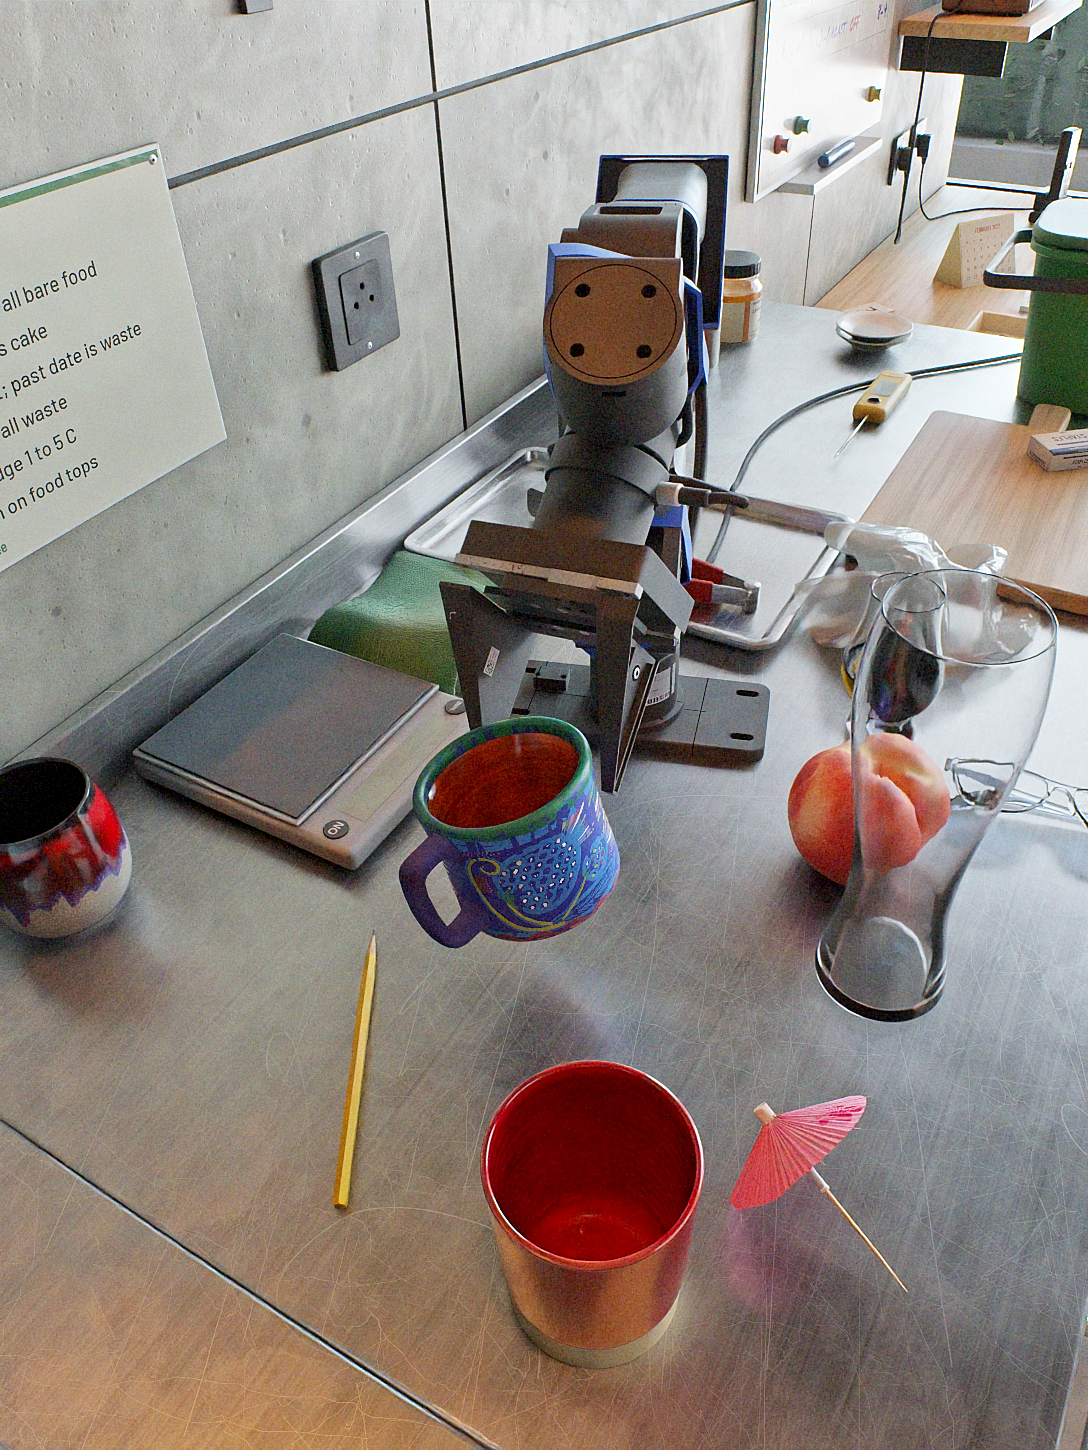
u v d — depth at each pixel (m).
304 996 0.592
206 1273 0.477
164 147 0.629
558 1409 0.429
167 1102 0.544
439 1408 0.431
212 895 0.652
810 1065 0.547
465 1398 0.434
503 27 0.873
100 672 0.710
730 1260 0.473
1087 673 0.783
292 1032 0.574
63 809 0.651
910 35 1.792
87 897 0.599
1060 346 1.083
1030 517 0.924
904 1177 0.498
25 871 0.572
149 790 0.727
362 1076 0.549
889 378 1.163
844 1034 0.560
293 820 0.662
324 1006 0.587
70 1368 0.447
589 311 0.455
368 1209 0.498
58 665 0.678
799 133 1.476
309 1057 0.562
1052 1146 0.506
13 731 0.662
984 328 1.695
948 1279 0.462
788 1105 0.530
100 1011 0.589
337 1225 0.492
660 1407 0.428
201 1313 0.463
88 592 0.682
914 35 1.789
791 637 0.832
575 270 0.459
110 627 0.706
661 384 0.460
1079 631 0.823
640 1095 0.431
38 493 0.622
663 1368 0.440
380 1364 0.445
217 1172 0.514
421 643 0.779
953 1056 0.546
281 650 0.798
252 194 0.699
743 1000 0.579
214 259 0.689
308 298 0.775
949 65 1.822
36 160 0.562
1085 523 0.913
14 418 0.594
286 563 0.832
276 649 0.799
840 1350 0.442
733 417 1.141
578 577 0.491
